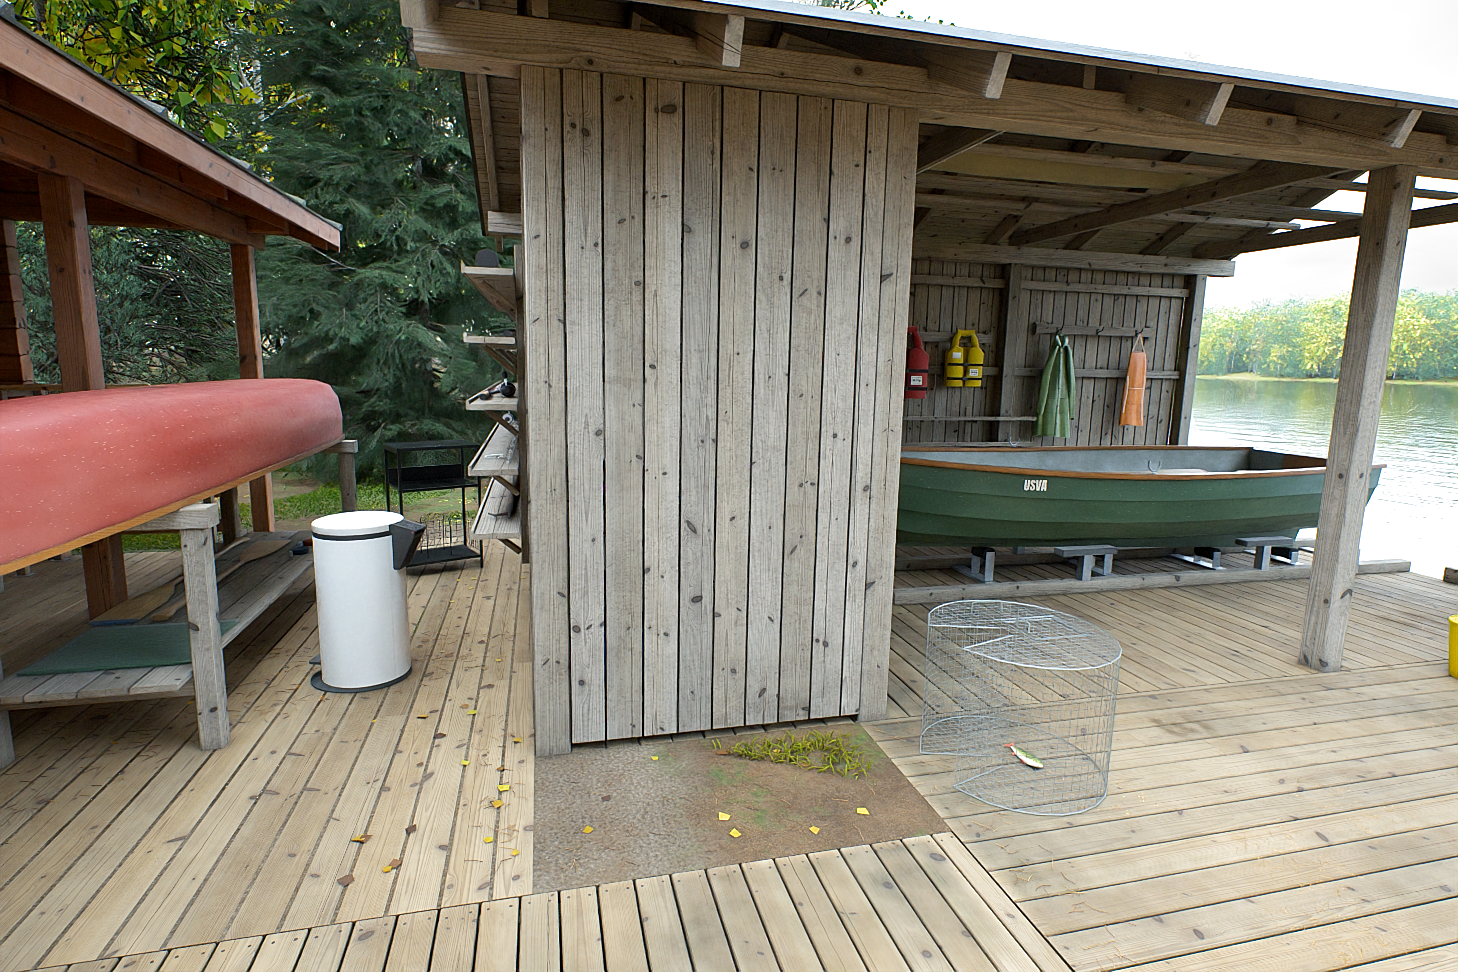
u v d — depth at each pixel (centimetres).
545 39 227.0
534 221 234.3
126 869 200.4
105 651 269.6
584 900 192.9
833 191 255.3
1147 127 282.3
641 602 261.2
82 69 242.4
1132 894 198.9
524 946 177.3
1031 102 269.1
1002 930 185.5
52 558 492.0
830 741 274.5
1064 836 223.0
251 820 222.3
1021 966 174.5
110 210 469.6
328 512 650.5
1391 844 222.3
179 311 1087.2
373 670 309.3
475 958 187.6
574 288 239.4
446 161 928.9
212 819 222.6
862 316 264.9
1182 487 433.9
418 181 870.2
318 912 186.4
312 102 830.9
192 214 412.4
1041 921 188.5
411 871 201.9
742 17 199.7
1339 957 178.9
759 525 267.6
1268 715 304.1
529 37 225.9
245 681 315.8
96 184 323.7
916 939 182.1
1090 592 466.1
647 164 239.0
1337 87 303.2
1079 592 464.4
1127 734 285.9
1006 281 644.9
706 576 265.6
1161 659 360.8
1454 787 254.0
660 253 244.3
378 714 289.6
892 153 259.4
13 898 189.0
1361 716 305.0
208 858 205.5
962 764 248.6
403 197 791.5
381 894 193.1
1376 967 176.2
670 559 261.4
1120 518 438.0
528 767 254.1
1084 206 555.7
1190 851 217.2
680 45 236.8
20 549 192.2
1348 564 342.7
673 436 254.8
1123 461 577.2
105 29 959.6
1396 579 511.1
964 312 645.8
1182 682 334.5
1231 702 315.4
